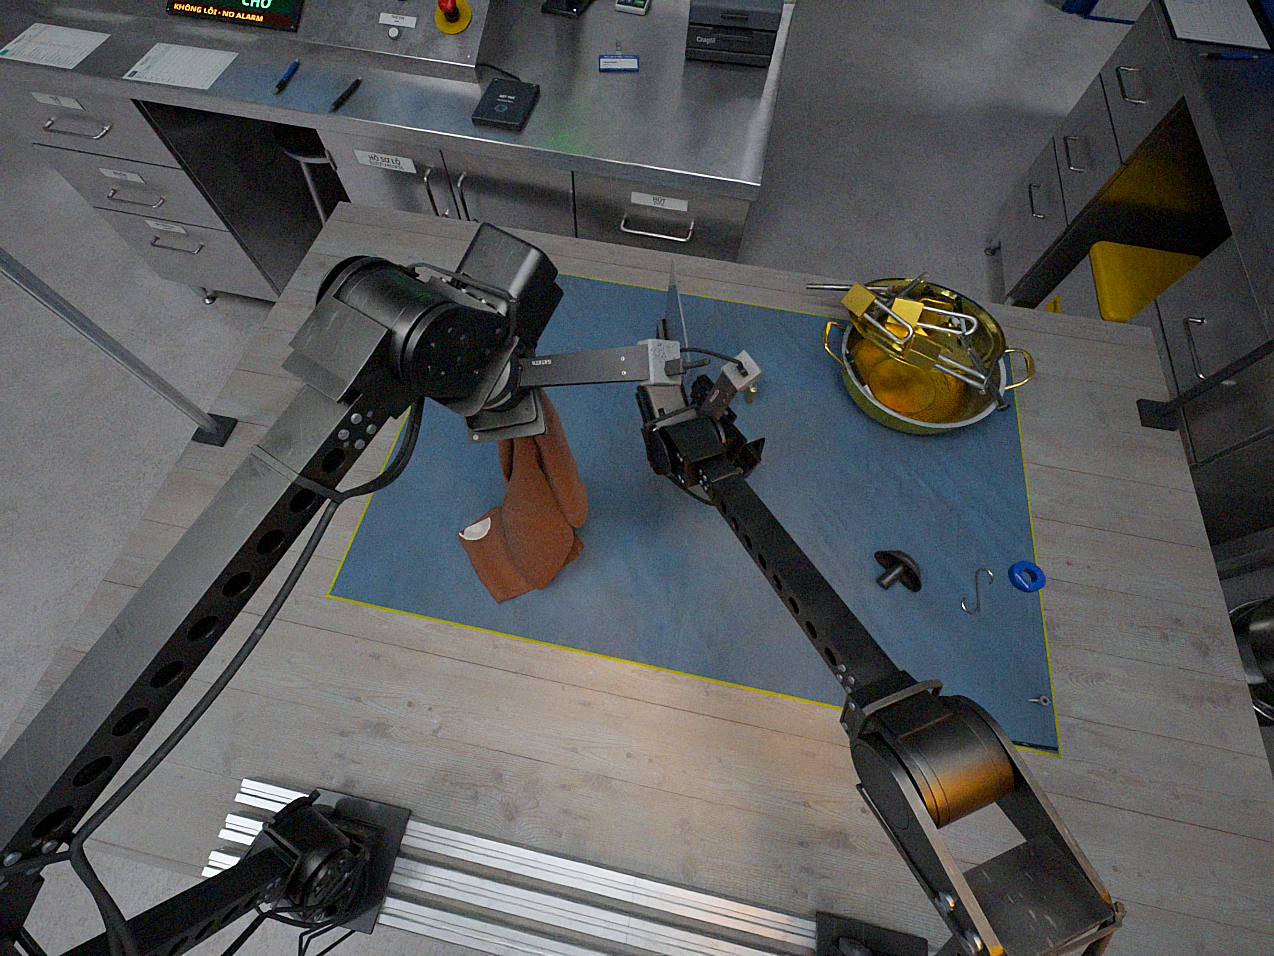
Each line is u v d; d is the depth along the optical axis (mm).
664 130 1184
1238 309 1099
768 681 862
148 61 1280
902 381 1108
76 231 2299
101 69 1265
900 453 1040
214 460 1024
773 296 1208
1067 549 961
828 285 1112
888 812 372
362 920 701
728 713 843
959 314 981
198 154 1515
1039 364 1133
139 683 270
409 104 1217
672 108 1218
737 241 1277
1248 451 1054
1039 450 1046
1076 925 309
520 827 777
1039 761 818
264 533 291
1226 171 1158
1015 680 865
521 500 711
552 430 622
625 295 1205
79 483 1801
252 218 1733
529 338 399
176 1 1281
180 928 434
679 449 618
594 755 817
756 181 1115
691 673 866
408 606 908
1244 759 821
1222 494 1183
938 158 2544
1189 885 753
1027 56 2911
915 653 882
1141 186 1560
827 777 806
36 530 1730
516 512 739
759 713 843
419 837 748
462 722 835
